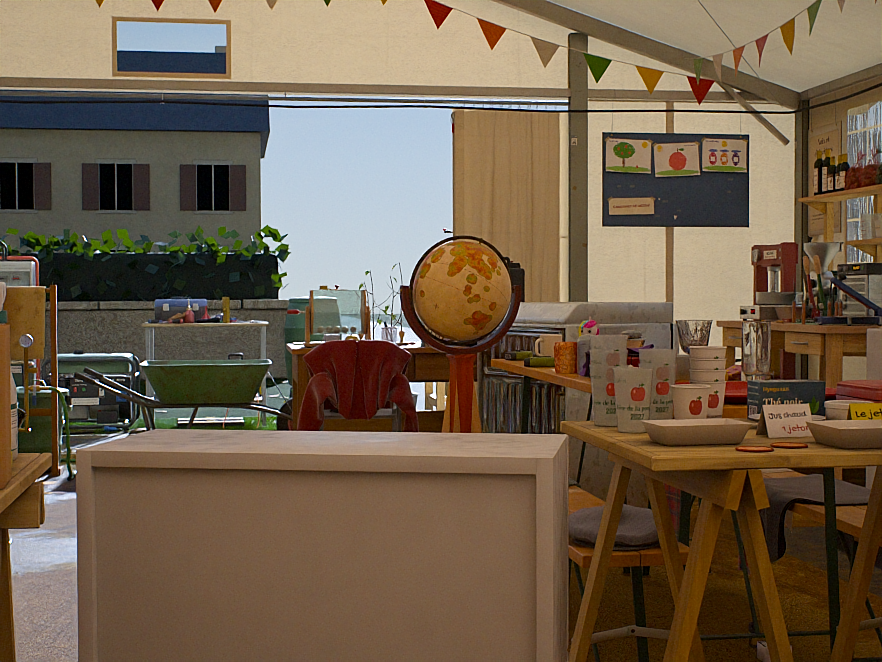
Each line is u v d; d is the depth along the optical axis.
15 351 7.452
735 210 8.705
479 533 2.064
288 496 2.110
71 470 7.225
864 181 7.299
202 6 8.180
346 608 2.101
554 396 5.861
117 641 2.162
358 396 6.109
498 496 2.058
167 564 2.145
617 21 8.457
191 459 2.115
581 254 8.520
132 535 2.153
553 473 2.034
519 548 2.055
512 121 8.449
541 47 8.271
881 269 6.869
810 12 6.487
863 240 7.248
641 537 2.842
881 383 2.569
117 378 10.097
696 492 2.188
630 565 2.791
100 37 8.091
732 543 5.439
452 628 2.075
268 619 2.121
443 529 2.073
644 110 8.494
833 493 3.118
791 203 8.778
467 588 2.070
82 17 8.072
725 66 8.587
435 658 2.081
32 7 8.030
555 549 2.077
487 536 2.063
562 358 4.064
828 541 3.119
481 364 6.403
